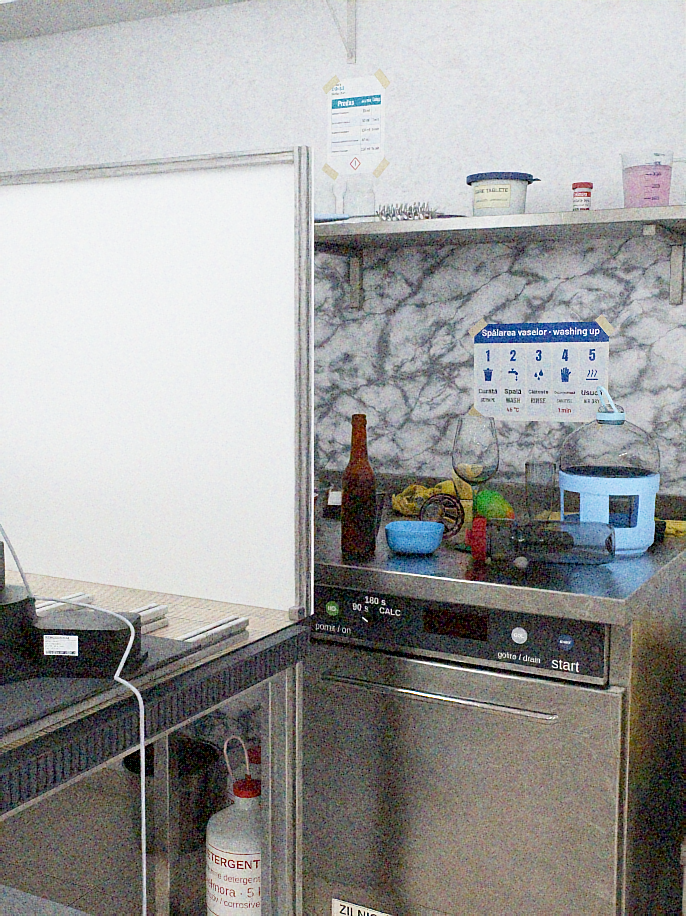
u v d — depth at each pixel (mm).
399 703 1813
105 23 2757
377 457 2517
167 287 1753
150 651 1363
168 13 2665
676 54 2116
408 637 1808
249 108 2592
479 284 2354
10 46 2933
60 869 2601
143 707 1203
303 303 1610
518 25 2259
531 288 2298
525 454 2342
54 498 1920
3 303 1931
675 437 2185
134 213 1770
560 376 2285
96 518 1877
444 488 2327
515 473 2357
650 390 2200
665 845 1960
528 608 1632
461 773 1770
